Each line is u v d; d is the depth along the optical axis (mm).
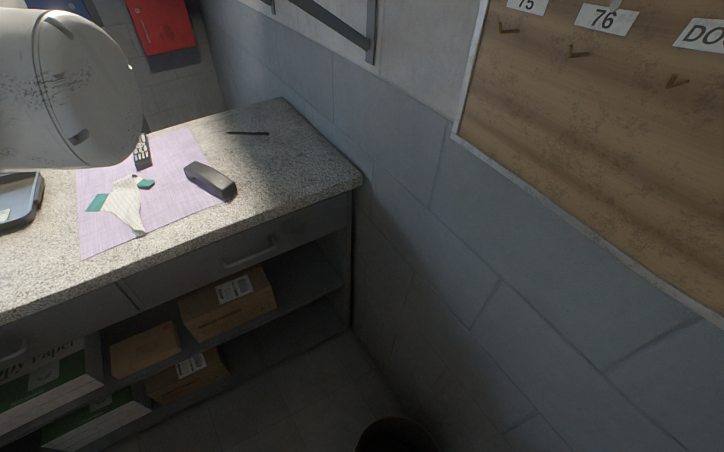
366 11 599
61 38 172
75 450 1122
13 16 168
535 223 455
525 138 405
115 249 693
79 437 1085
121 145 225
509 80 392
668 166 282
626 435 437
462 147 528
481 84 432
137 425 1185
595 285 402
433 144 589
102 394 956
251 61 1411
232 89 2014
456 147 540
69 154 192
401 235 822
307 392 1383
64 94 173
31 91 165
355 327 1523
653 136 284
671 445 389
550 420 567
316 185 837
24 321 639
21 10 174
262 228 832
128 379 990
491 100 429
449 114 524
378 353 1362
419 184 675
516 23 354
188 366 1207
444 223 649
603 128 318
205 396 1271
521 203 465
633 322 373
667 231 301
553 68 339
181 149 963
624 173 316
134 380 990
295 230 899
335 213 938
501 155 451
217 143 984
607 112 309
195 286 839
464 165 540
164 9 1779
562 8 308
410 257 823
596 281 399
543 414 579
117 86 219
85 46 188
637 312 365
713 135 252
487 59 407
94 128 196
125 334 1098
